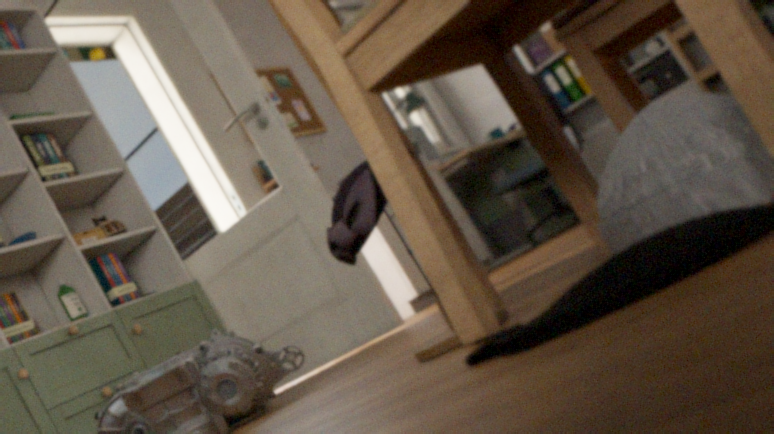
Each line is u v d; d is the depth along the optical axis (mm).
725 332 406
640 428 326
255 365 2245
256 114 3283
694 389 339
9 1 4162
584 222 1258
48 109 3844
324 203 3197
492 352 807
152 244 3637
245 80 3283
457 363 916
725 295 497
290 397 2394
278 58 5511
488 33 1266
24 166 3303
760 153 785
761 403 282
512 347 748
